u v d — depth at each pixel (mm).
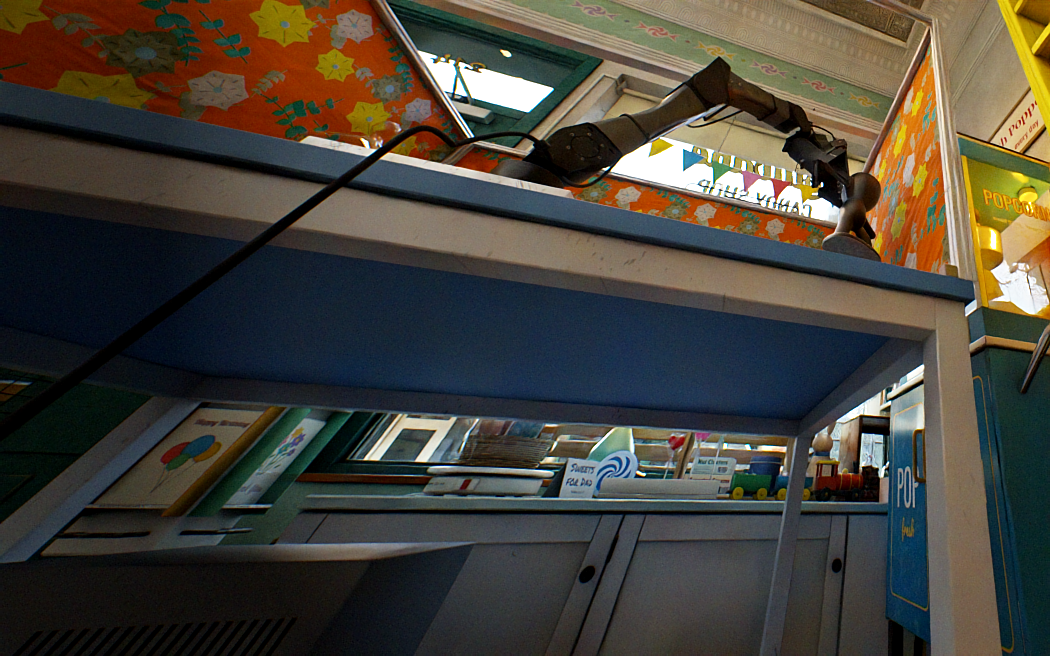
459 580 829
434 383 805
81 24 576
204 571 403
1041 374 801
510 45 2332
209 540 864
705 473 1294
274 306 487
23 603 361
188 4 666
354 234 282
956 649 267
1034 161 1384
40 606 363
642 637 875
